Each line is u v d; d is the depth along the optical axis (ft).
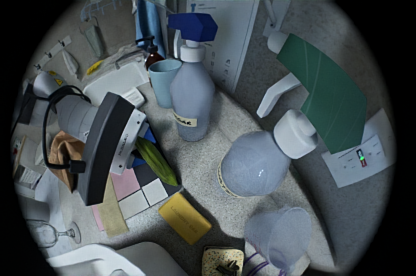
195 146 0.889
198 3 0.372
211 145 0.905
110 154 0.285
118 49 2.211
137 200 0.646
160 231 0.575
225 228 0.623
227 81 0.686
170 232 0.582
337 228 0.241
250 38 0.367
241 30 0.363
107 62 1.782
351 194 0.188
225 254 0.438
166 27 0.811
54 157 0.451
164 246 0.527
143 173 0.741
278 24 0.209
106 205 0.571
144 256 0.291
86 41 1.174
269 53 0.349
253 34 0.339
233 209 0.688
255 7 0.214
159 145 0.857
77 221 0.428
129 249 0.297
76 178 0.608
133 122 0.581
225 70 0.640
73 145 0.604
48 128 1.633
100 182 0.266
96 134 0.231
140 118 0.603
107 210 0.556
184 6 0.464
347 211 0.196
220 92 0.735
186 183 0.751
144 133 0.676
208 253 0.439
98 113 0.245
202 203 0.696
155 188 0.704
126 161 0.639
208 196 0.722
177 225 0.540
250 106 0.644
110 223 0.514
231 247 0.512
